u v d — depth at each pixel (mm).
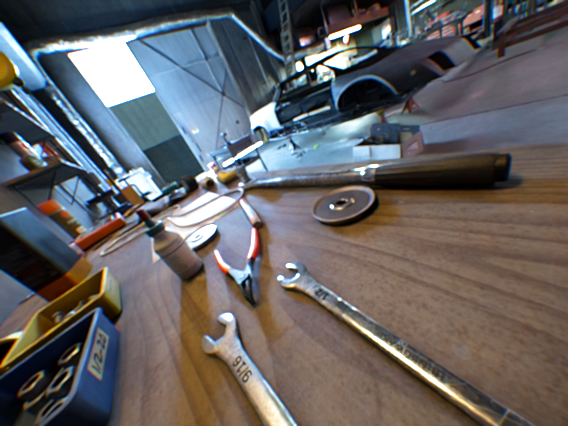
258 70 8507
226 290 221
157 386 160
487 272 127
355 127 4236
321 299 154
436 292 130
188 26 6797
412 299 132
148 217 248
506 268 124
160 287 290
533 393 83
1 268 381
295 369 128
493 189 179
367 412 99
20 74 3858
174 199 768
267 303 182
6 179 1003
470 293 121
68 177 1524
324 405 108
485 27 6510
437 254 151
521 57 3364
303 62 8057
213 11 6824
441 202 193
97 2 5460
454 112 2651
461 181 189
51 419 128
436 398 93
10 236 379
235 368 138
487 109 2315
